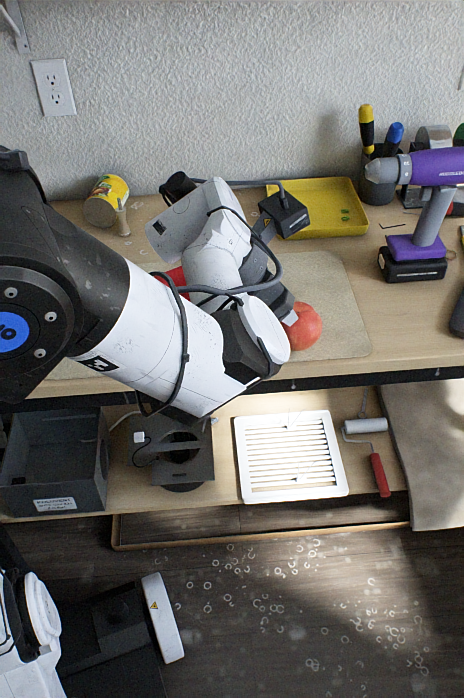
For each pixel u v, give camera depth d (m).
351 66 1.244
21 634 0.867
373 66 1.248
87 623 1.331
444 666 1.421
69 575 1.608
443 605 1.521
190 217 0.759
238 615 1.519
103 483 1.409
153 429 1.460
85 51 1.185
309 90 1.273
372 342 1.044
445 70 1.265
